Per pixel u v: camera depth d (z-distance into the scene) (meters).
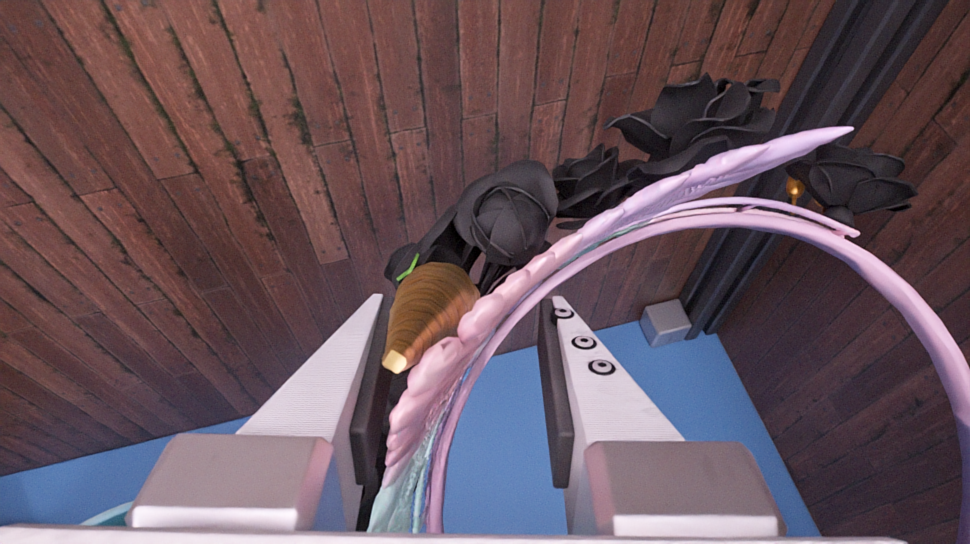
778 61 0.303
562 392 0.081
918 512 0.336
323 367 0.080
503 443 0.469
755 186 0.373
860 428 0.368
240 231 0.304
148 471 0.460
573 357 0.082
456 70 0.256
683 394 0.489
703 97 0.131
